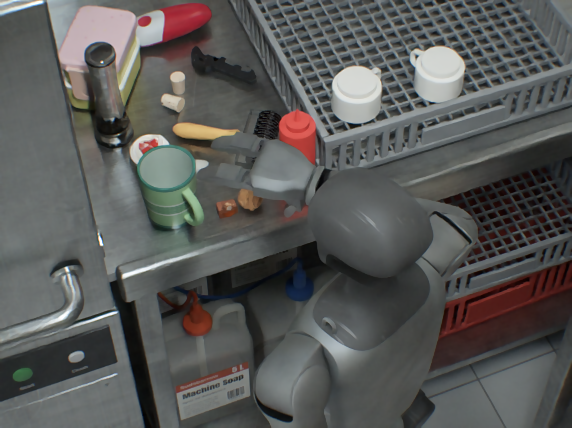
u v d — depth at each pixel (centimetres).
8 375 177.4
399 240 130.8
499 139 196.9
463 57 208.6
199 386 230.5
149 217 186.2
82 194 153.7
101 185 191.1
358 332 143.1
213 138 194.9
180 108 200.3
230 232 182.6
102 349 181.9
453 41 211.0
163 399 215.8
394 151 192.9
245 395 240.6
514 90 191.7
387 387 152.3
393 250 130.7
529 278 263.9
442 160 194.2
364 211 131.2
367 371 144.3
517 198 274.3
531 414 262.6
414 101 200.9
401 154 193.4
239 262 186.1
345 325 143.7
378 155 192.7
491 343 255.3
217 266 184.6
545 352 272.3
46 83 136.4
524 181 263.1
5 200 148.8
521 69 205.5
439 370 251.8
